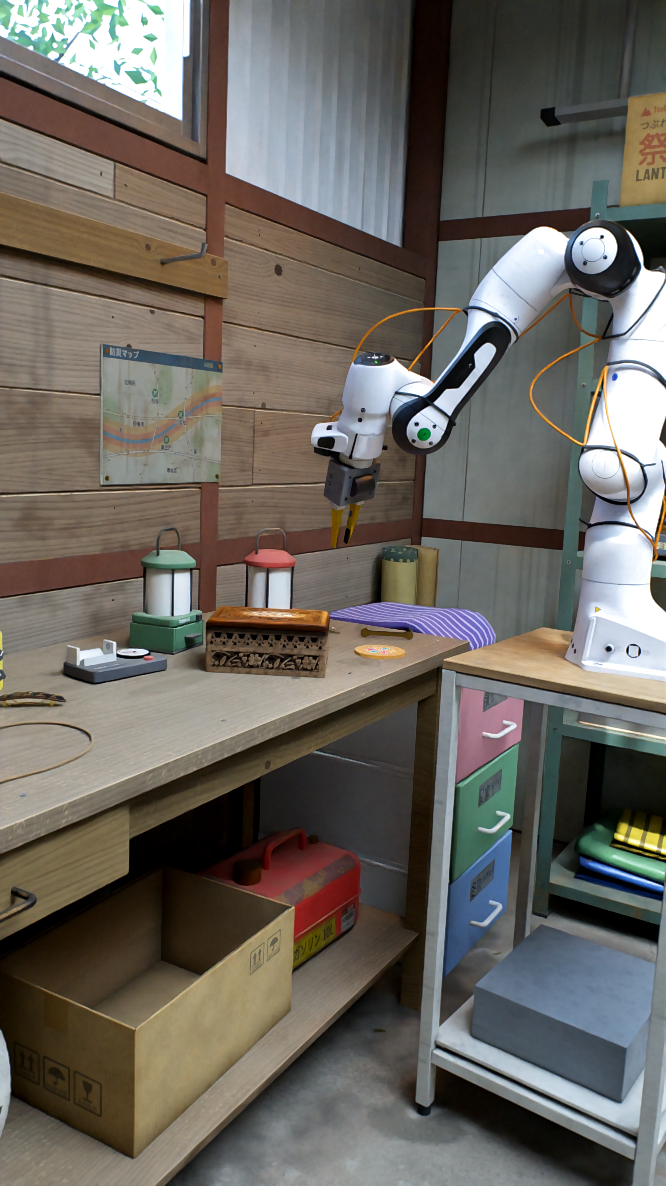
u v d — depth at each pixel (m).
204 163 1.945
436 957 1.638
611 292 1.464
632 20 2.433
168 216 1.867
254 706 1.388
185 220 1.908
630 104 2.116
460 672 1.556
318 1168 1.562
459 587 2.960
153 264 1.811
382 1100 1.730
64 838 1.025
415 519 2.959
